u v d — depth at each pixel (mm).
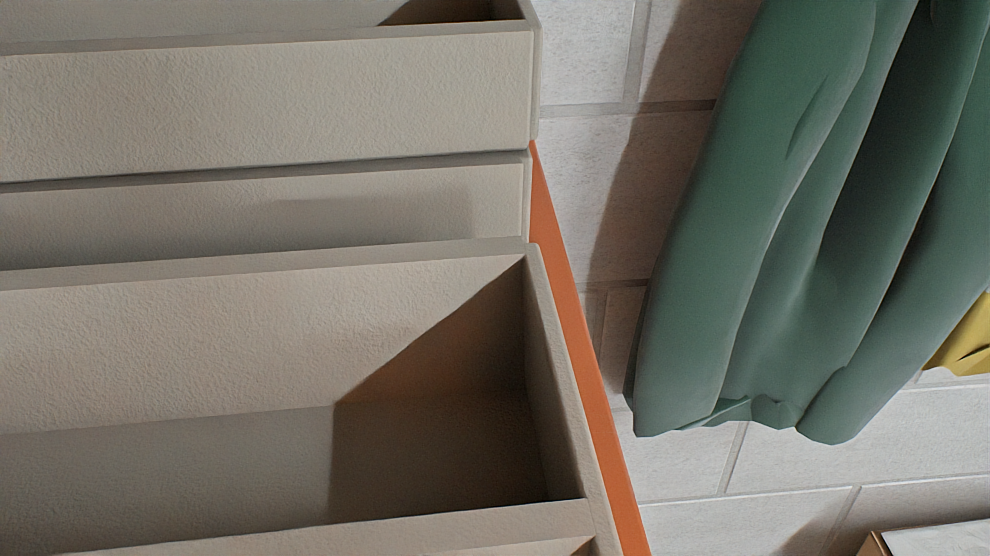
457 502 243
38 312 249
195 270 254
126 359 258
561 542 184
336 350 266
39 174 284
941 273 770
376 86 281
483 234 325
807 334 870
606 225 859
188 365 261
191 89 272
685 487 1205
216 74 270
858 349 863
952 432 1188
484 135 300
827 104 652
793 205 744
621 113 774
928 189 708
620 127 782
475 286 264
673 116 780
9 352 252
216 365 262
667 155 809
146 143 282
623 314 950
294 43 267
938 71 650
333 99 282
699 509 1250
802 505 1276
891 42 636
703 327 785
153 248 309
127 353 257
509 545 183
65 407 260
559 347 230
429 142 299
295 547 181
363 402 273
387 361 269
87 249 305
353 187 302
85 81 265
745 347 880
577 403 215
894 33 630
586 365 431
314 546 182
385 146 297
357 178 300
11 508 240
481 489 247
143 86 269
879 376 887
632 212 851
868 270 785
